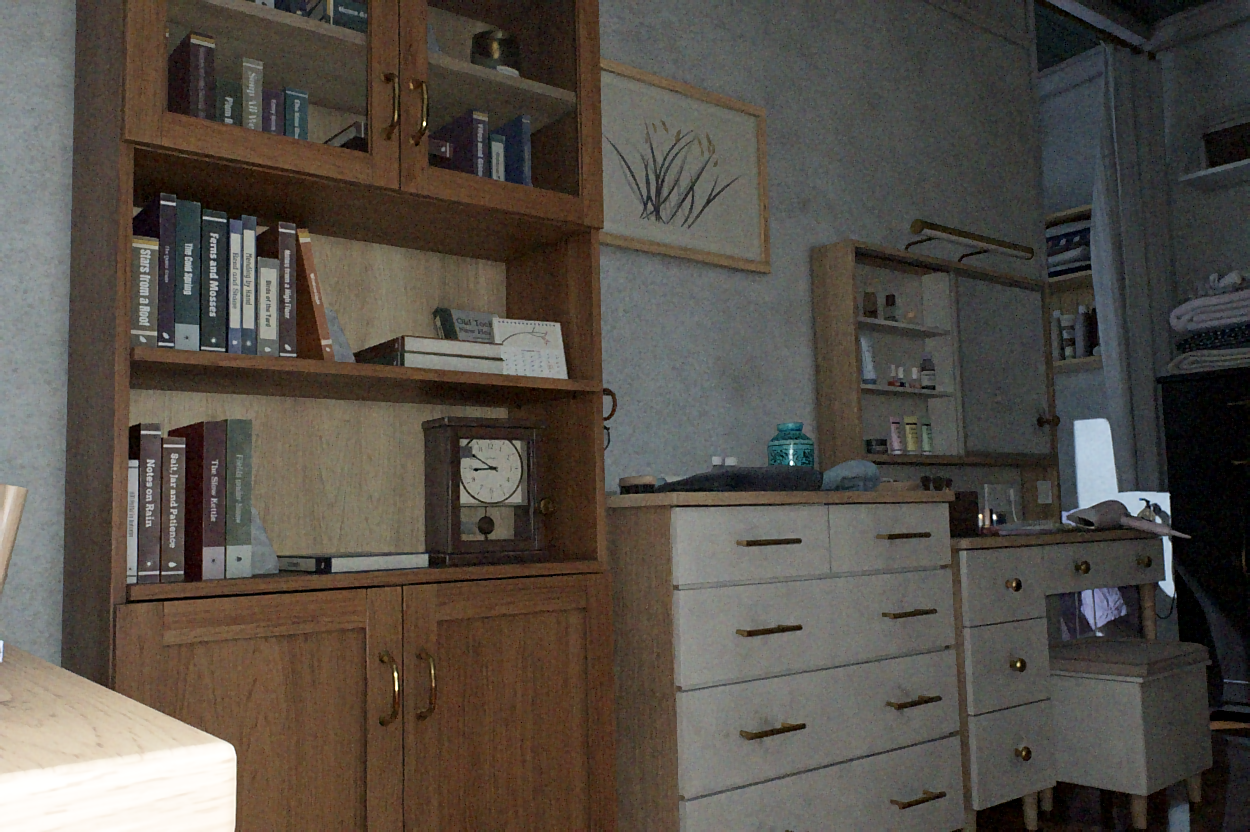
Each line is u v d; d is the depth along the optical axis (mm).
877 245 2859
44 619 1686
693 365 2596
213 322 1609
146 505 1528
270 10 1679
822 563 2157
